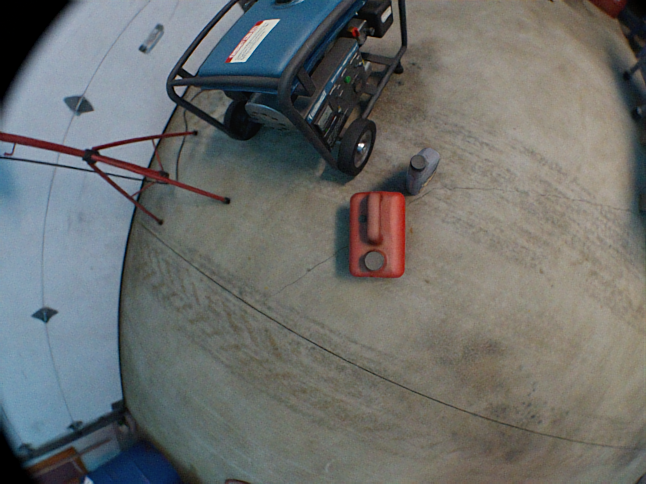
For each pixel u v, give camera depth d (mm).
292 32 341
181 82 371
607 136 552
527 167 661
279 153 826
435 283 742
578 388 630
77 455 527
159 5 377
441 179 725
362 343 793
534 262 673
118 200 869
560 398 649
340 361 811
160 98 803
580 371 630
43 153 307
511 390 696
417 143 733
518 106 647
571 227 635
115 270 994
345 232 790
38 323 447
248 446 926
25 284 356
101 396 943
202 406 969
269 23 351
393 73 732
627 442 503
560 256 650
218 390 933
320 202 802
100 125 558
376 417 795
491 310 709
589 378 618
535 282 674
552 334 662
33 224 368
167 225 956
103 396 964
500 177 685
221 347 911
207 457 1011
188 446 1044
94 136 556
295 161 815
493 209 696
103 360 978
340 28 398
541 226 662
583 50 503
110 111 570
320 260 809
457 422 738
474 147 696
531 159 655
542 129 634
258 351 873
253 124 769
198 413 982
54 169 406
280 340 851
